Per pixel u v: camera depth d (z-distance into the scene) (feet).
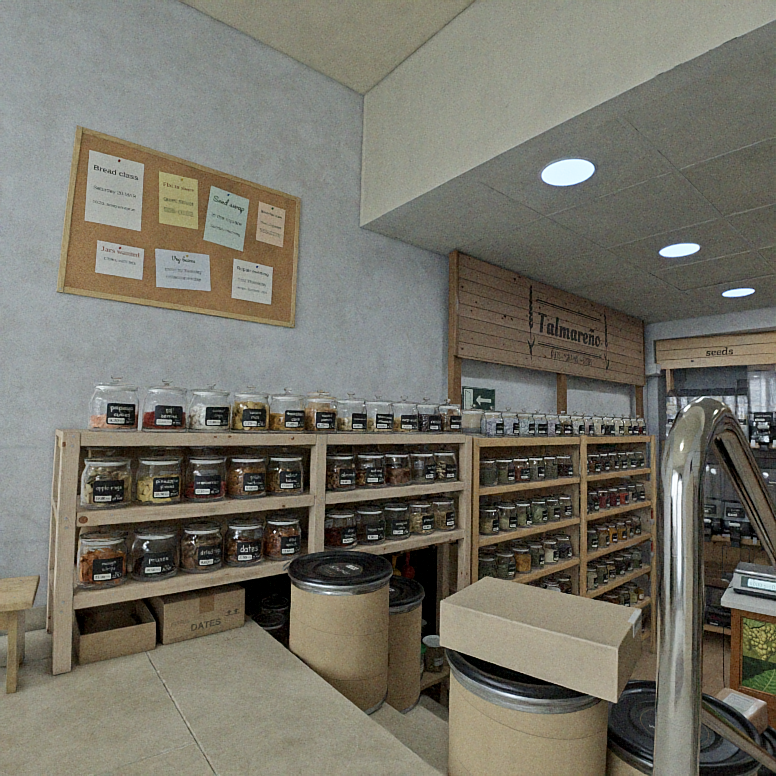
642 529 12.408
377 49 7.059
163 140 5.975
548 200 6.797
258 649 4.689
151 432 4.792
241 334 6.531
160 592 4.571
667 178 6.021
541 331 10.490
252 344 6.626
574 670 2.649
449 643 3.165
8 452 4.799
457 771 2.955
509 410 10.237
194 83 6.260
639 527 11.830
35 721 3.298
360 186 7.991
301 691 3.955
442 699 7.504
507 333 9.696
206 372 6.197
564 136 5.226
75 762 2.915
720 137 5.068
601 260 9.188
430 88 6.739
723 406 2.001
